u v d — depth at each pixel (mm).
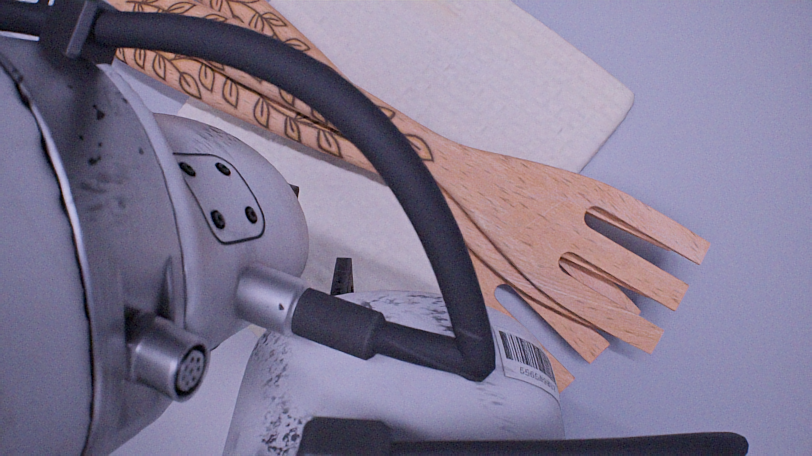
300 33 243
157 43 72
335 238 251
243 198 103
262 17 240
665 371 251
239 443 97
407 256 250
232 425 106
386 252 250
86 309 58
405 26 250
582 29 255
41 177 53
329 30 253
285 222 114
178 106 268
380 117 71
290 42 240
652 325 210
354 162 232
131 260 65
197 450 268
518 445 68
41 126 56
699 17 250
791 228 246
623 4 253
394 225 251
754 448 247
